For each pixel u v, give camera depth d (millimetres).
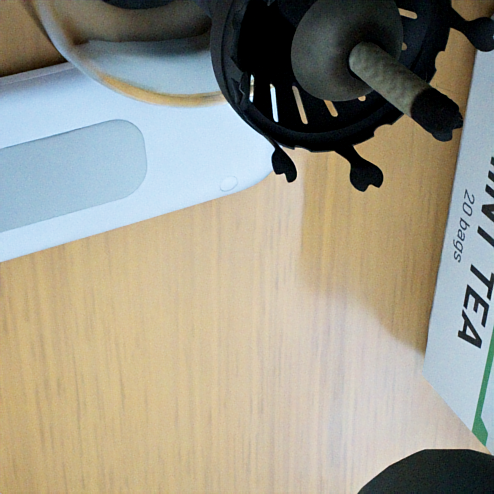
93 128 282
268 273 351
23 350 330
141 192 296
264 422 383
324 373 383
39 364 334
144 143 289
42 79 277
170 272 336
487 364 351
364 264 365
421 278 378
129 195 295
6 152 276
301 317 366
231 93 192
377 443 411
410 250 370
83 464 361
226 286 347
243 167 306
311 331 371
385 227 361
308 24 186
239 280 348
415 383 403
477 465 115
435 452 118
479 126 334
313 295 363
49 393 341
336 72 187
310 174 339
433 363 380
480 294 348
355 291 370
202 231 334
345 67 186
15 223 286
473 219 345
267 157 308
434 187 361
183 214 328
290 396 382
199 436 375
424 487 112
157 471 375
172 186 299
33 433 346
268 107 206
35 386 338
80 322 333
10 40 282
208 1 210
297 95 323
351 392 393
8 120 272
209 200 329
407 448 419
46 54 287
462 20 196
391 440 413
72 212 291
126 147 288
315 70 188
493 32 192
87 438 356
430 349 380
